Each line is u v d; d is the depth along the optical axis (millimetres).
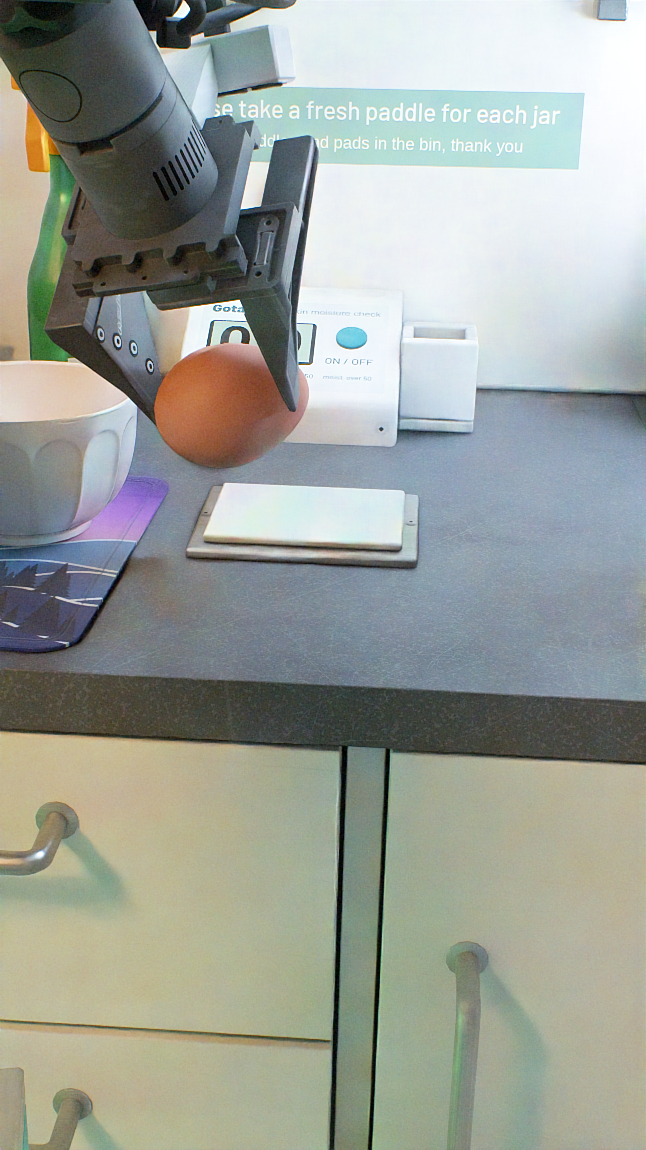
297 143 684
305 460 920
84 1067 733
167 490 858
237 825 672
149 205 631
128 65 585
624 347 1065
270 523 786
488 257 1046
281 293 635
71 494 749
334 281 1060
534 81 999
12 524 754
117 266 652
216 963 702
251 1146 745
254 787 663
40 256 992
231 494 827
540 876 671
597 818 657
